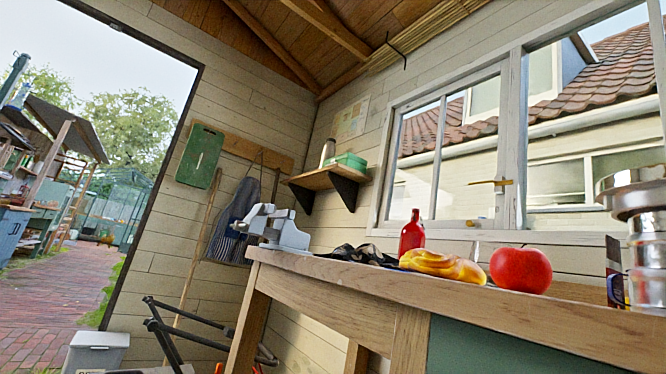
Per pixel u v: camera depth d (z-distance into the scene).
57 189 5.114
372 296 0.514
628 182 0.288
